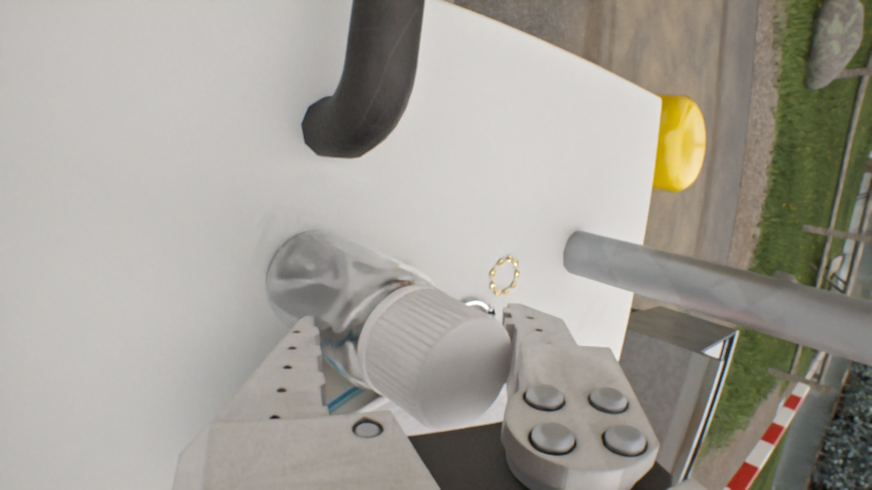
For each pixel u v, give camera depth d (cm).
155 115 12.5
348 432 6.2
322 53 15.3
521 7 154.1
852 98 733.4
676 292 20.7
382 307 11.1
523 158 22.4
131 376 13.4
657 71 220.9
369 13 12.3
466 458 6.3
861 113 841.5
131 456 13.7
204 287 14.5
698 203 285.6
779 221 456.7
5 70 9.8
